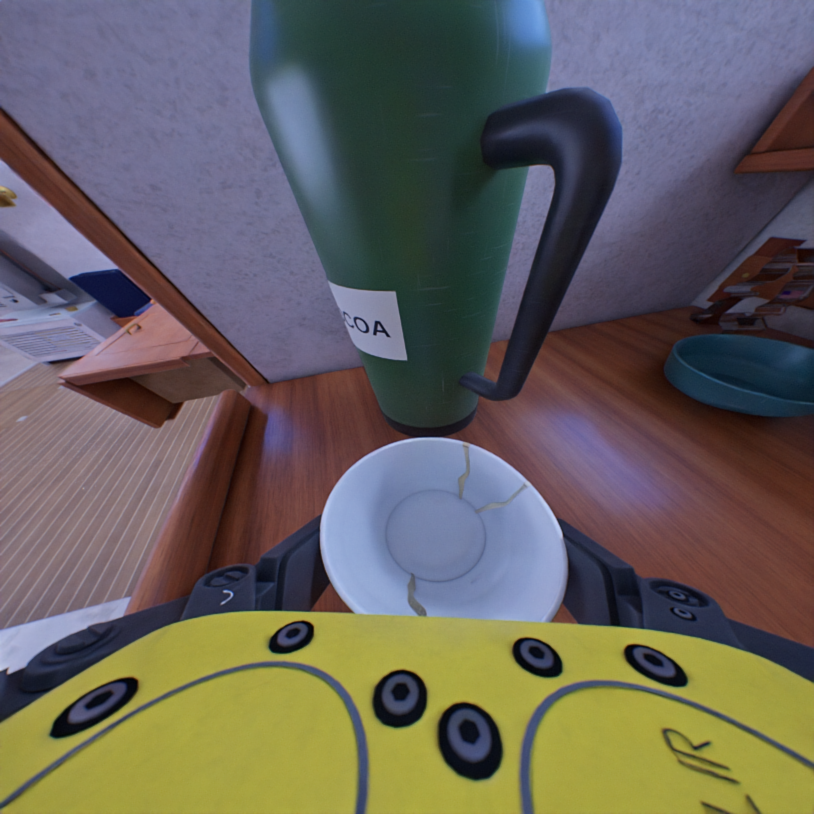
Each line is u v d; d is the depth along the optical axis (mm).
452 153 67
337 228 86
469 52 54
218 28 118
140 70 122
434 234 83
